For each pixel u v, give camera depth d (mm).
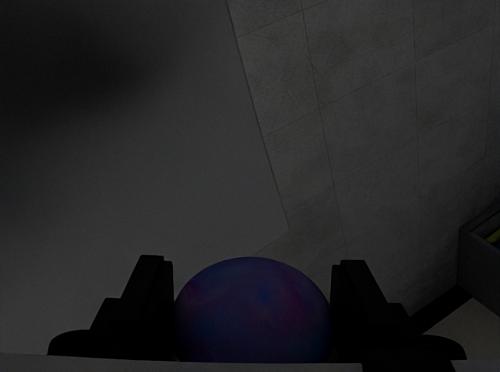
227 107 375
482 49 1836
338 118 1596
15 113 277
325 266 1964
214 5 325
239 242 456
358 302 124
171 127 354
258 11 1231
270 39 1297
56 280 354
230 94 370
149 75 323
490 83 1976
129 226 374
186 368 67
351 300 124
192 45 331
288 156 1554
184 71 337
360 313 118
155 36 311
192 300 123
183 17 316
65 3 263
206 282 125
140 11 295
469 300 2702
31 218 317
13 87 268
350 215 1890
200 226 419
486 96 2005
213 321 118
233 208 431
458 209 2341
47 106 288
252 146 409
